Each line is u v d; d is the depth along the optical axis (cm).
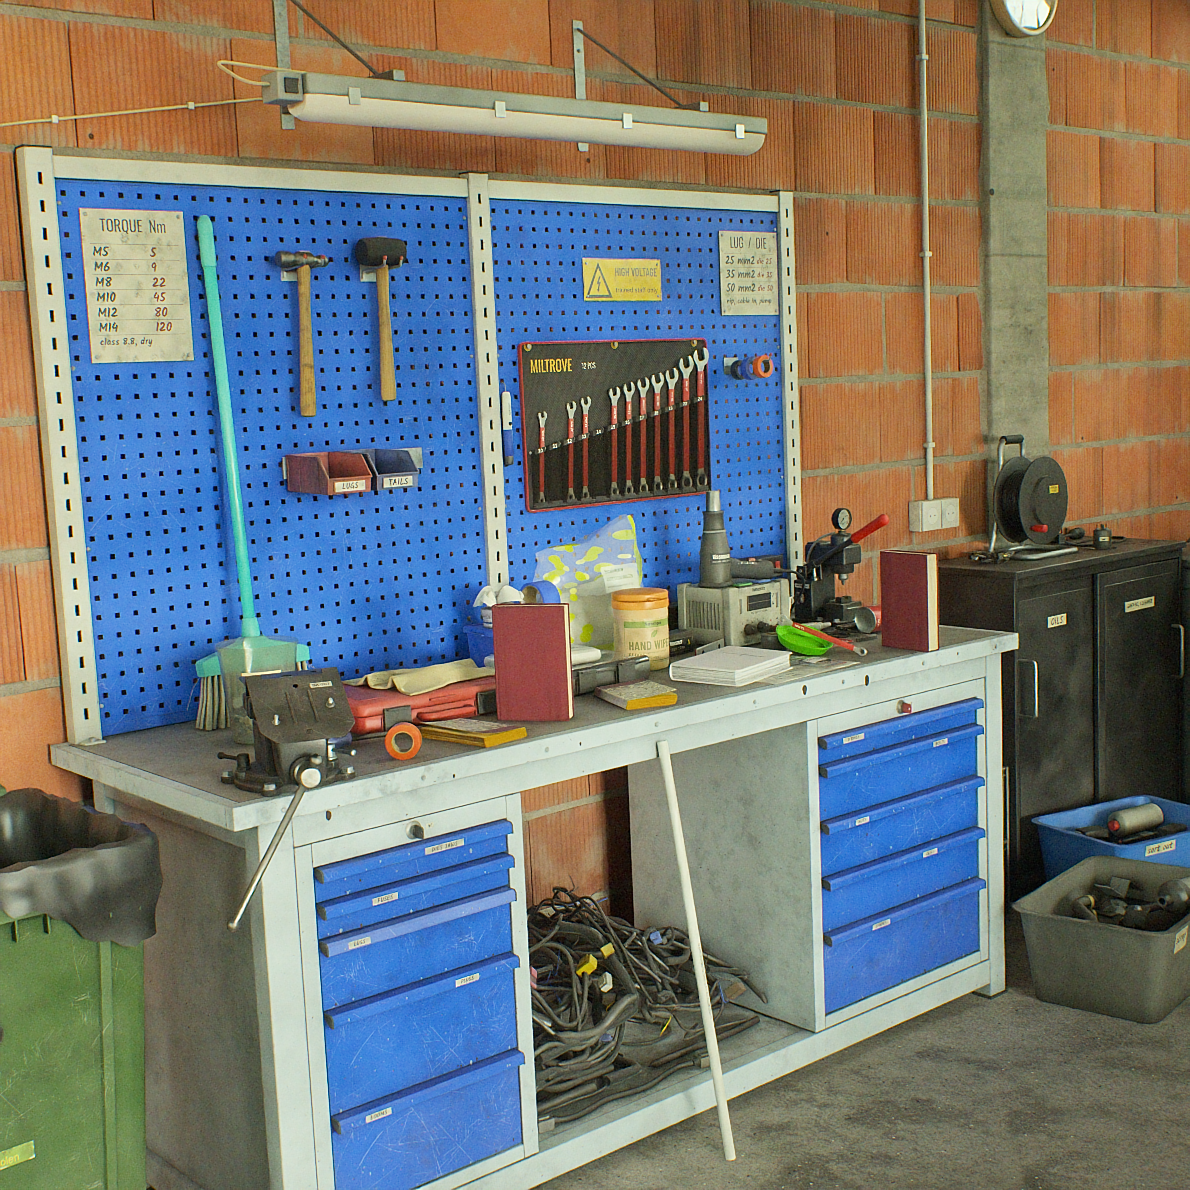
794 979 359.9
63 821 266.9
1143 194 547.5
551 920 361.8
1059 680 474.3
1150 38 543.7
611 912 412.7
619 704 323.5
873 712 362.1
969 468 495.8
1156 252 554.9
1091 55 522.4
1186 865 445.3
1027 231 503.0
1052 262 516.2
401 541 358.2
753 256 422.3
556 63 382.7
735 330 420.5
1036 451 514.1
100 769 295.2
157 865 247.0
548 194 376.9
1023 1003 394.4
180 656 325.9
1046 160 510.4
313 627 345.3
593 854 407.4
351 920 276.7
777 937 362.4
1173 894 398.5
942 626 406.4
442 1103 292.0
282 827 255.1
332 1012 274.9
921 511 474.6
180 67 322.1
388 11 352.1
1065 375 525.0
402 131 356.5
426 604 363.7
